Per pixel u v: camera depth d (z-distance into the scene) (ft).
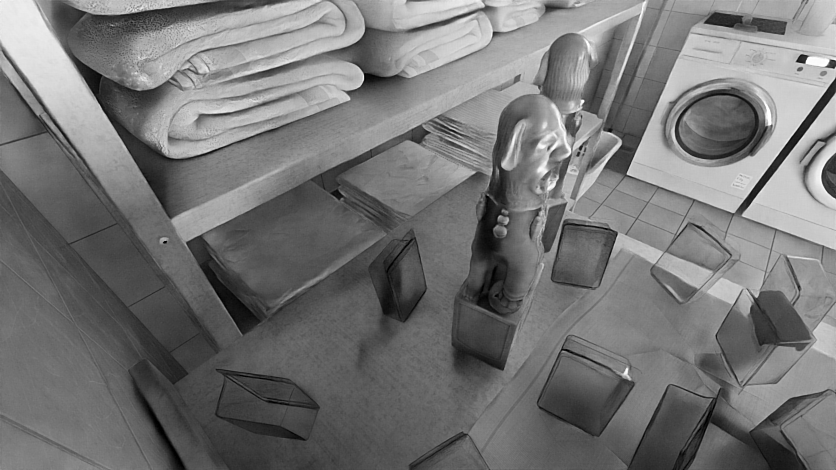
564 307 1.632
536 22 3.309
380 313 1.600
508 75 2.523
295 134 1.701
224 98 1.569
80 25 1.543
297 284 2.198
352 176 3.315
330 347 1.477
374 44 2.190
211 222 1.361
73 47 1.512
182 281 1.369
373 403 1.314
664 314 1.606
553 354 1.459
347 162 3.752
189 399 1.319
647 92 8.313
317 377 1.384
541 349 1.474
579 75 1.273
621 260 1.844
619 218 6.636
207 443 1.125
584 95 8.449
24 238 1.285
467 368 1.415
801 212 6.024
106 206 2.226
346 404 1.311
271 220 2.703
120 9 1.161
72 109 0.929
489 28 2.651
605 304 1.642
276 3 1.502
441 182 3.293
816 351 1.478
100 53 1.376
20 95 1.774
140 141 1.640
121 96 1.591
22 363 0.621
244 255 2.439
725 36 5.532
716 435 1.243
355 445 1.212
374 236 2.554
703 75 5.945
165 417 1.085
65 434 0.583
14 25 0.799
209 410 1.291
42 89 0.874
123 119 1.551
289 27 1.585
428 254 1.869
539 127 0.817
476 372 1.403
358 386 1.359
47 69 0.865
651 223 6.540
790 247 6.112
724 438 1.236
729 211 6.813
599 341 1.505
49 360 0.732
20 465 0.436
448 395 1.337
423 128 4.452
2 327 0.649
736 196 6.523
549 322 1.573
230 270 2.371
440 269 1.793
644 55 7.991
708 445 1.220
